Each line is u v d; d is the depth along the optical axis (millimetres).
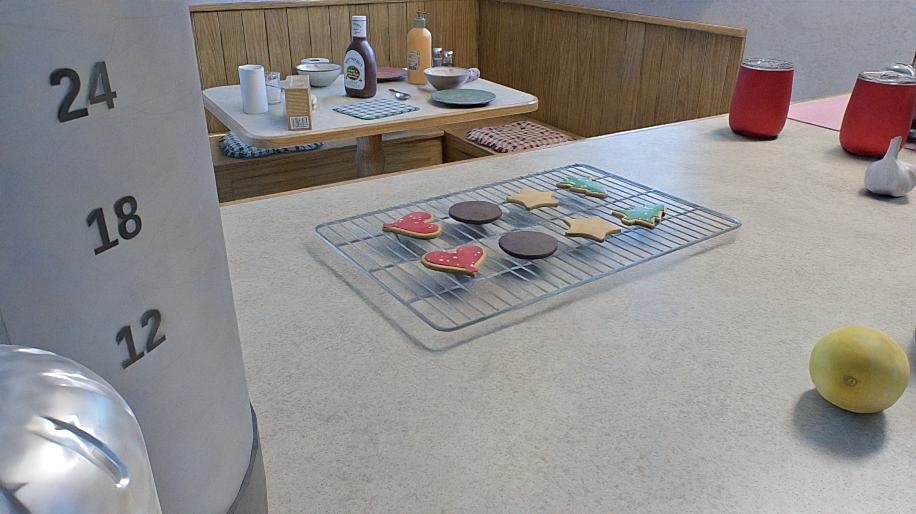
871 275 672
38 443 60
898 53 1729
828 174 952
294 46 2877
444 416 473
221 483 259
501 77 3227
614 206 836
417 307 610
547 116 2989
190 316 228
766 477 422
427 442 449
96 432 65
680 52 2294
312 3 2836
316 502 401
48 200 170
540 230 768
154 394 214
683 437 455
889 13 1727
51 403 64
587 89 2732
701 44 2215
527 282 654
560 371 522
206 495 248
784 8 1964
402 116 1917
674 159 1010
